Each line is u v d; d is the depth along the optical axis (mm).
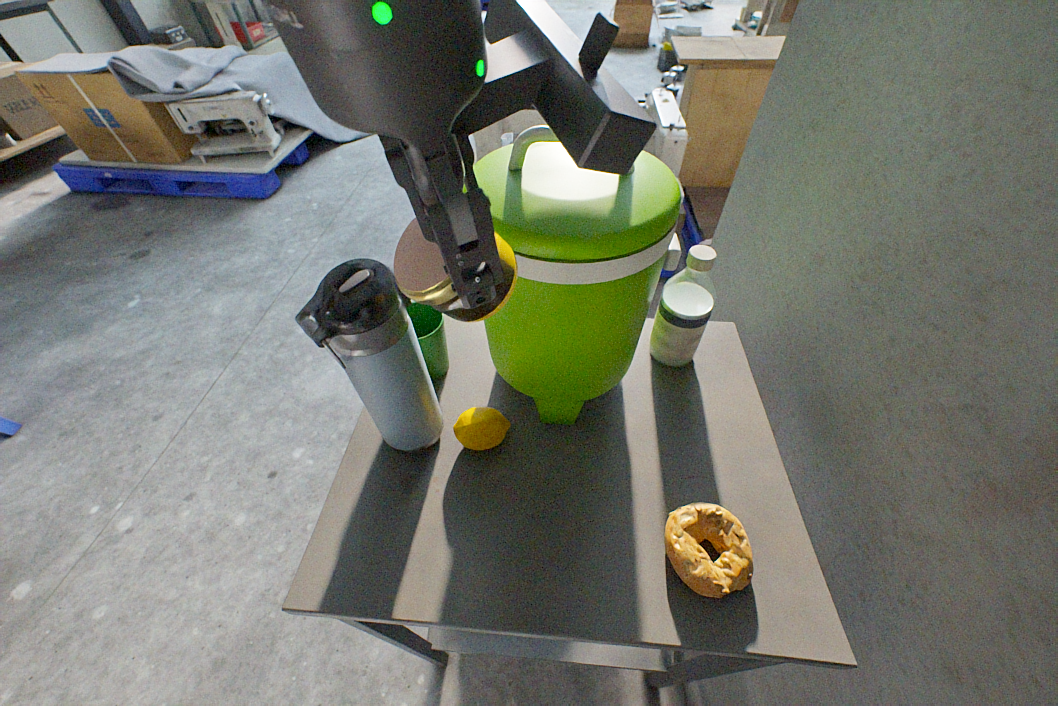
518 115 1747
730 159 2117
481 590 427
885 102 448
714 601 417
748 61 1877
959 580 346
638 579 431
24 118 2752
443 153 173
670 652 854
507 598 422
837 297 506
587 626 404
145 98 2189
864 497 447
